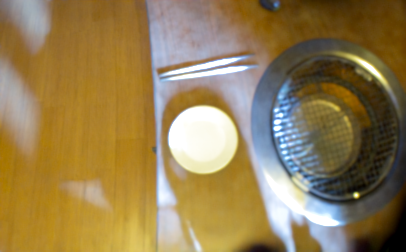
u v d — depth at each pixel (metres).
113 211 1.187
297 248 0.332
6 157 1.608
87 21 1.755
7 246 1.348
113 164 1.287
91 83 1.544
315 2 0.480
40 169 1.465
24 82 1.793
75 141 1.439
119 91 1.439
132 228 1.110
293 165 0.430
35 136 1.574
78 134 1.448
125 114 1.368
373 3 0.391
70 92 1.587
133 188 1.190
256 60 0.515
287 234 0.353
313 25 0.468
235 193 0.437
